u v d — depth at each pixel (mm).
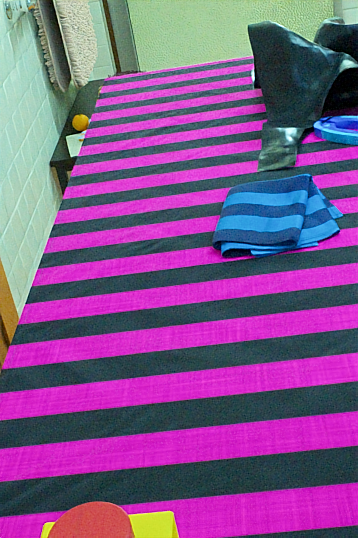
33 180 2120
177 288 703
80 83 2472
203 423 546
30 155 2123
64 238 824
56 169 2318
